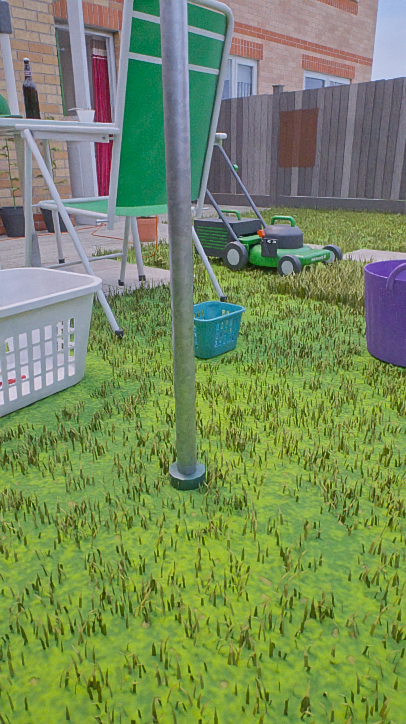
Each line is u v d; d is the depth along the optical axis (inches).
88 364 59.83
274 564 29.70
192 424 35.42
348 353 60.72
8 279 58.53
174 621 26.10
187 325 32.65
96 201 85.18
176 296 31.94
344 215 215.34
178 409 34.96
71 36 172.63
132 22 55.94
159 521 33.41
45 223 175.59
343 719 21.40
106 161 275.92
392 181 212.91
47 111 173.56
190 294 32.06
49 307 47.42
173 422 46.14
